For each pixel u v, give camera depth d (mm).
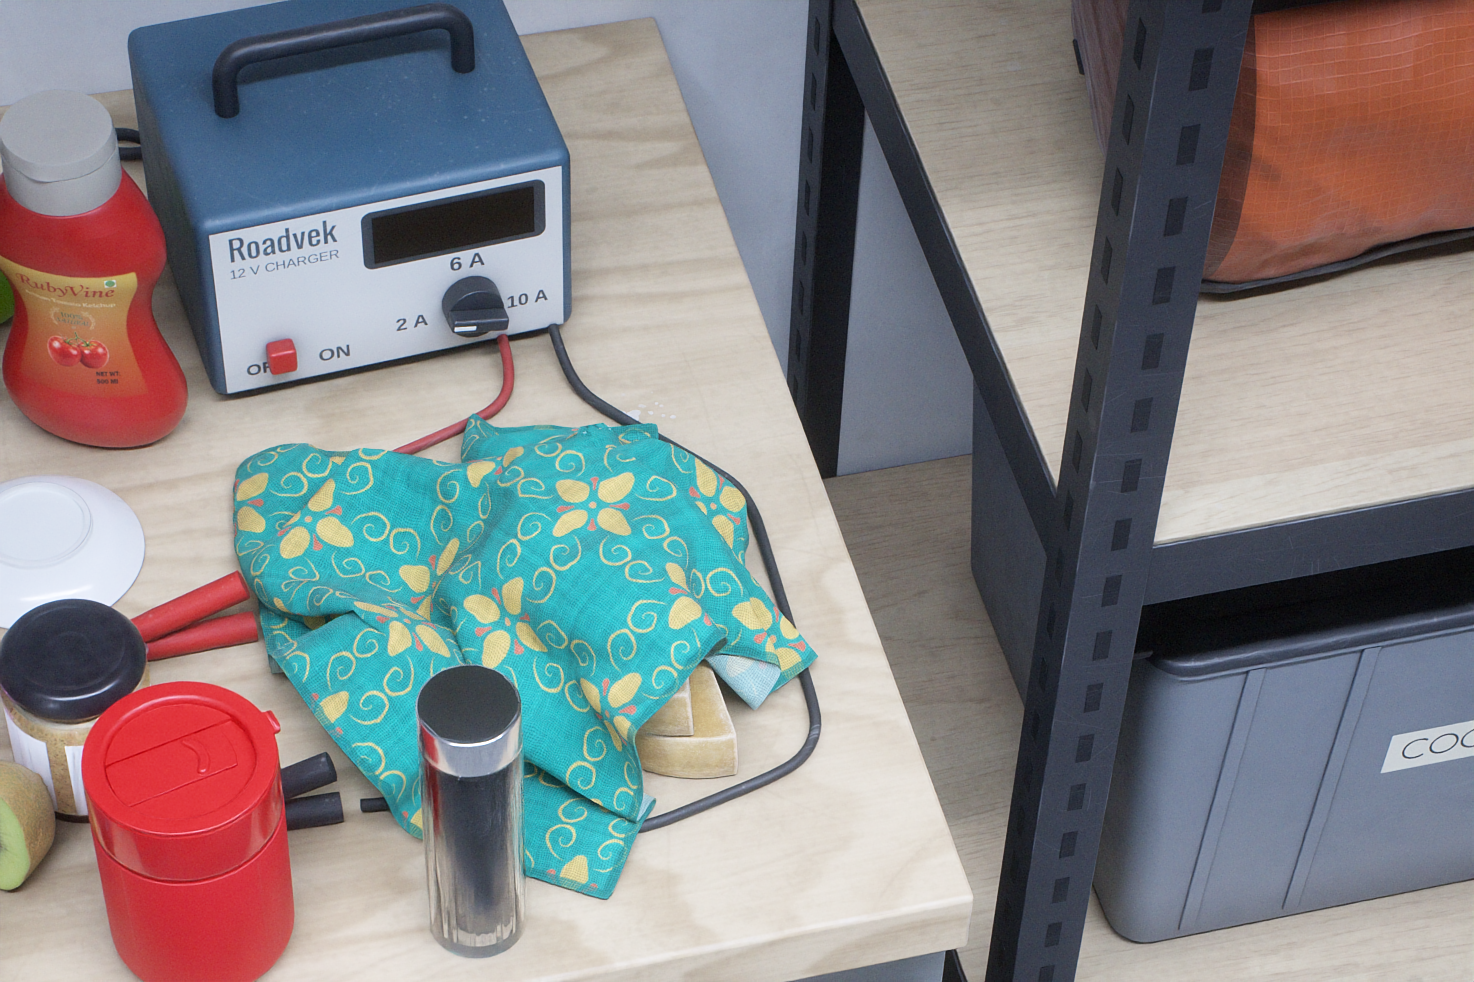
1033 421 1714
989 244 1788
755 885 1600
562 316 1787
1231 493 1691
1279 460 1705
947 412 2270
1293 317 1764
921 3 1897
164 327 1797
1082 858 1848
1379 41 1635
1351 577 1875
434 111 1721
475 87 1733
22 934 1568
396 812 1598
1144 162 1472
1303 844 2010
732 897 1596
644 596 1576
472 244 1730
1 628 1673
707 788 1633
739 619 1625
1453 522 1716
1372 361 1748
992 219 1799
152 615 1645
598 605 1578
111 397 1706
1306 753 1935
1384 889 2078
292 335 1737
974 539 2197
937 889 1603
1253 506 1686
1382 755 1957
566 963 1570
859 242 2134
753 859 1609
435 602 1643
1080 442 1622
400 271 1728
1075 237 1793
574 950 1574
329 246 1701
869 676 1677
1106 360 1564
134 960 1535
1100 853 2046
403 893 1590
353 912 1582
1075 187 1815
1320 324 1762
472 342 1782
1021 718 2163
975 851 2099
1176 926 2051
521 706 1469
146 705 1493
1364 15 1629
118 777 1473
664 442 1656
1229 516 1682
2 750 1630
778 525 1733
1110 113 1773
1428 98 1653
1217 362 1743
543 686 1610
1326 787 1966
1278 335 1756
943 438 2287
